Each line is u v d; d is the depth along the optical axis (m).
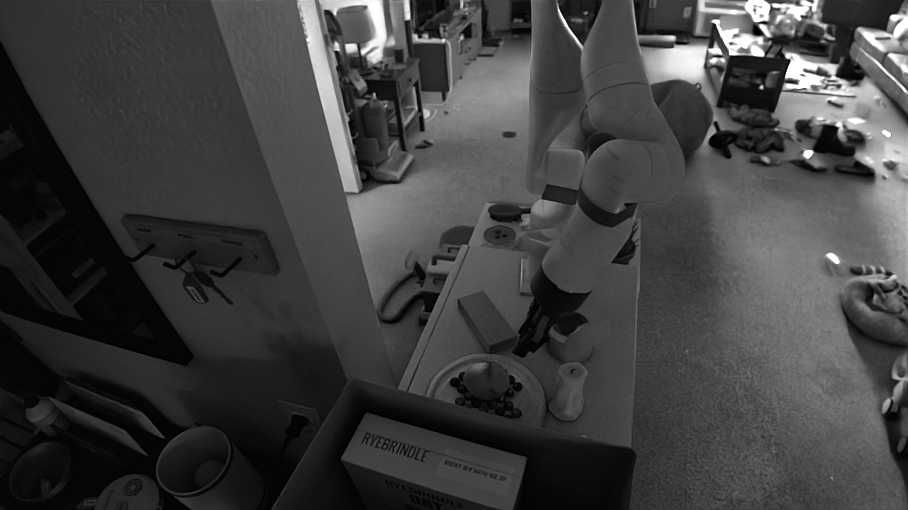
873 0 4.457
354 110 3.034
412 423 0.585
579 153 0.892
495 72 4.696
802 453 1.624
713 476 1.606
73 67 0.412
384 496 0.571
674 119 2.946
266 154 0.425
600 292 1.078
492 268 1.167
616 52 0.516
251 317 0.617
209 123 0.413
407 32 3.551
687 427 1.759
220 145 0.427
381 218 2.948
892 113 3.605
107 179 0.510
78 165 0.509
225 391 0.815
